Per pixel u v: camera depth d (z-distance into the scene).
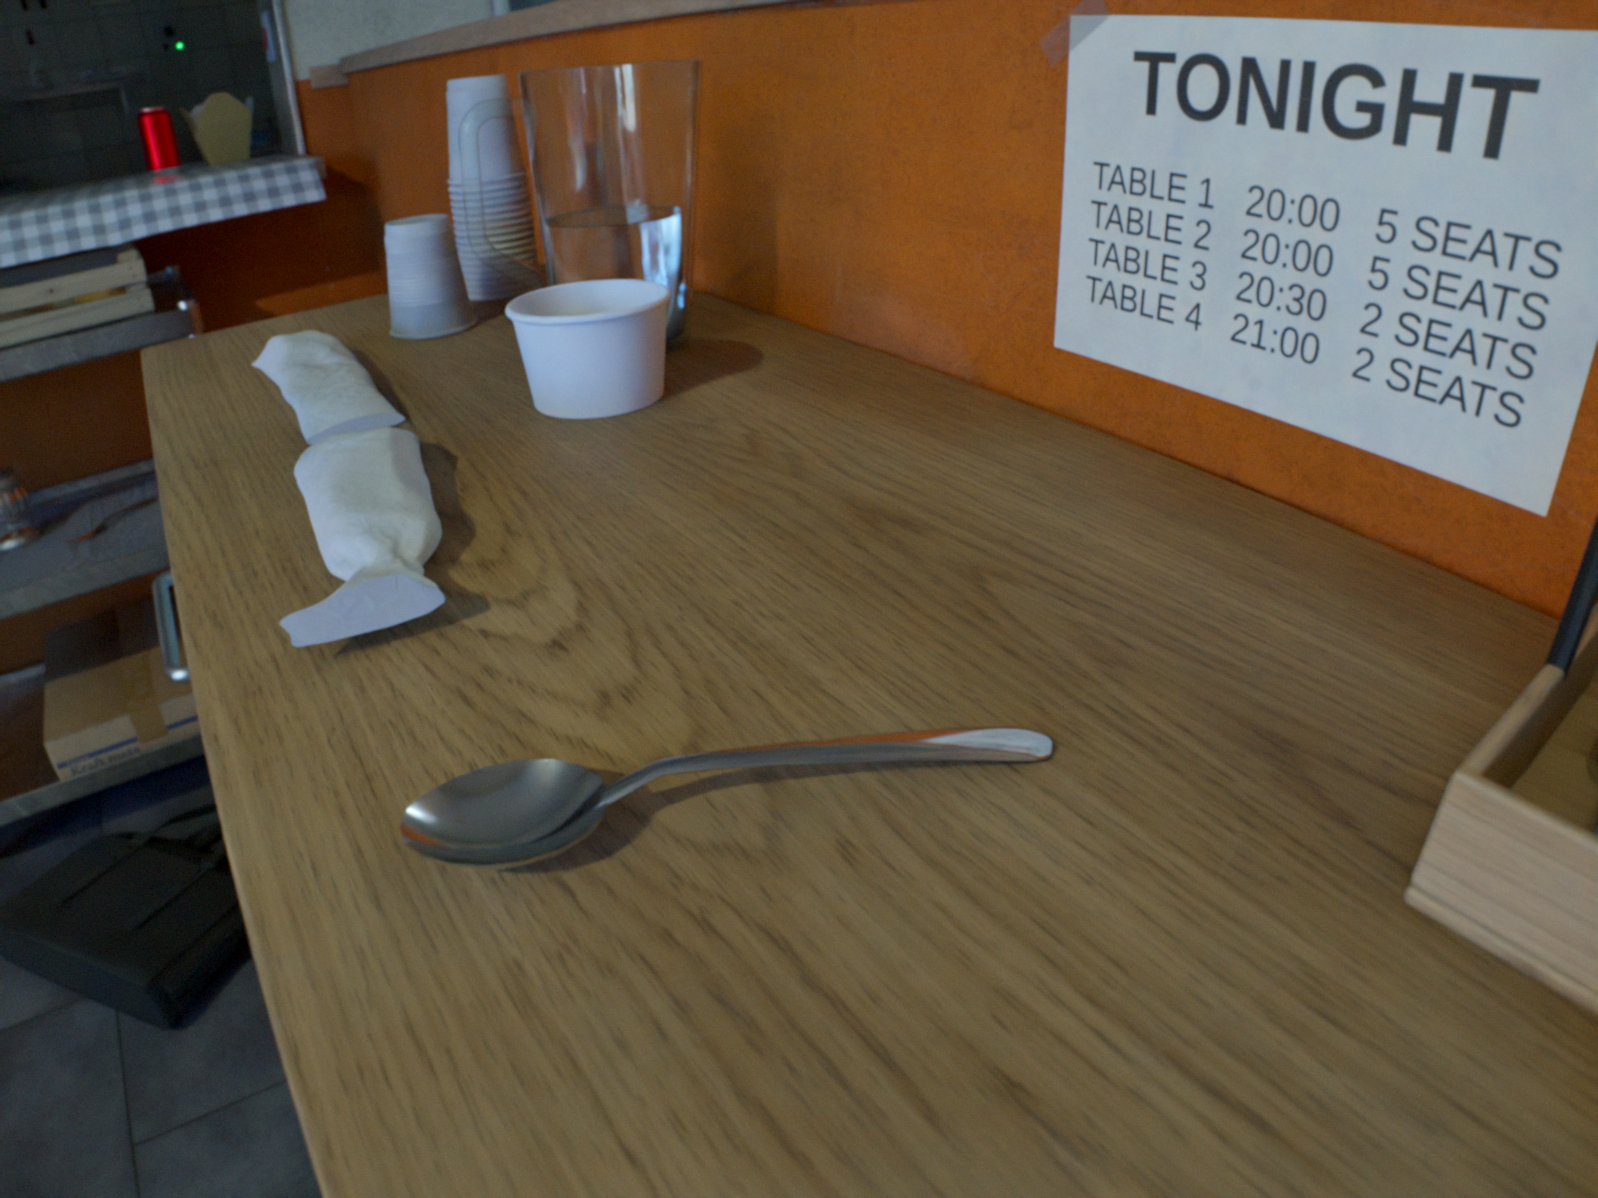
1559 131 0.302
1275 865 0.252
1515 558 0.365
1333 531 0.420
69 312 1.302
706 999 0.225
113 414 1.724
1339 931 0.231
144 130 1.657
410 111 1.436
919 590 0.385
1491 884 0.214
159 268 1.673
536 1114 0.199
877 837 0.270
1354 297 0.391
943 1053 0.210
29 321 1.273
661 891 0.255
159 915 1.311
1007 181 0.534
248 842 0.271
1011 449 0.508
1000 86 0.514
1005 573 0.395
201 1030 1.255
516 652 0.356
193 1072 1.196
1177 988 0.220
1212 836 0.263
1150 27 0.426
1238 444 0.466
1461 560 0.386
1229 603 0.369
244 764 0.303
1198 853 0.258
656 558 0.415
